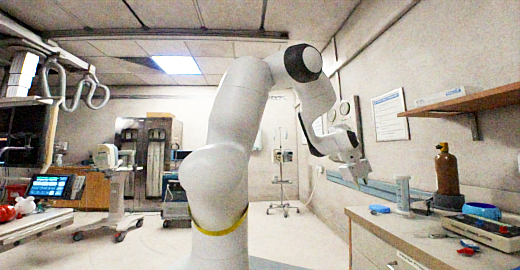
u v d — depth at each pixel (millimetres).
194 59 2573
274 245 1774
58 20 1613
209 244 292
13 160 1472
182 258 353
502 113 634
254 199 3391
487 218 469
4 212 692
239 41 1992
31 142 1484
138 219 2166
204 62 2664
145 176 2815
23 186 2730
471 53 730
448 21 813
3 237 598
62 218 863
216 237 292
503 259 324
